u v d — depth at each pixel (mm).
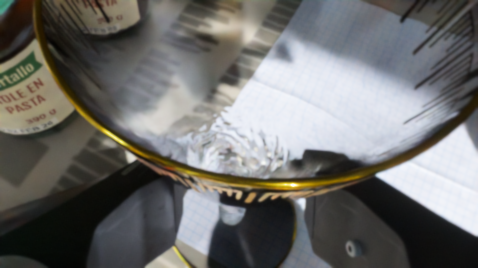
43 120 239
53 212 99
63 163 251
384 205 97
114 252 101
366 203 98
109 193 107
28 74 205
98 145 256
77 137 259
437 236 84
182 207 140
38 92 219
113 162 250
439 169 235
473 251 79
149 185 113
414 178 233
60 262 80
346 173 52
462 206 224
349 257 107
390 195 102
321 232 116
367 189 105
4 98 210
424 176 233
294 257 217
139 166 123
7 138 262
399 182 233
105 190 109
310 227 124
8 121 232
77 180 246
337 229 110
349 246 103
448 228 87
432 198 227
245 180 52
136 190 108
